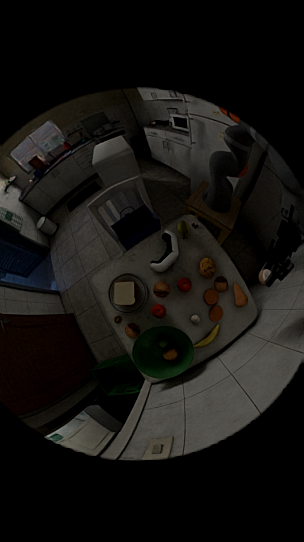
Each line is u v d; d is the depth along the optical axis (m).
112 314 0.618
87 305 1.460
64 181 1.699
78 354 1.112
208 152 0.582
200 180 0.995
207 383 0.300
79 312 1.472
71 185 1.871
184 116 0.417
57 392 0.550
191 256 0.575
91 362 1.189
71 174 1.650
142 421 0.223
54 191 1.753
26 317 0.793
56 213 2.111
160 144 1.137
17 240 1.240
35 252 1.675
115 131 1.104
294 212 0.065
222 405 0.144
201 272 0.520
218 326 0.457
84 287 1.520
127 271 0.643
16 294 0.899
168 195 1.489
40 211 1.914
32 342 0.706
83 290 1.516
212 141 0.433
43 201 1.774
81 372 0.957
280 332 0.199
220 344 0.448
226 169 0.366
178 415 0.200
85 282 1.530
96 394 0.972
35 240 1.583
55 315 1.173
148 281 0.606
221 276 0.510
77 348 1.163
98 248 1.580
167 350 0.473
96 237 1.630
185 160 1.084
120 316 0.604
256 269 1.010
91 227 1.699
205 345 0.448
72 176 1.702
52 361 0.766
